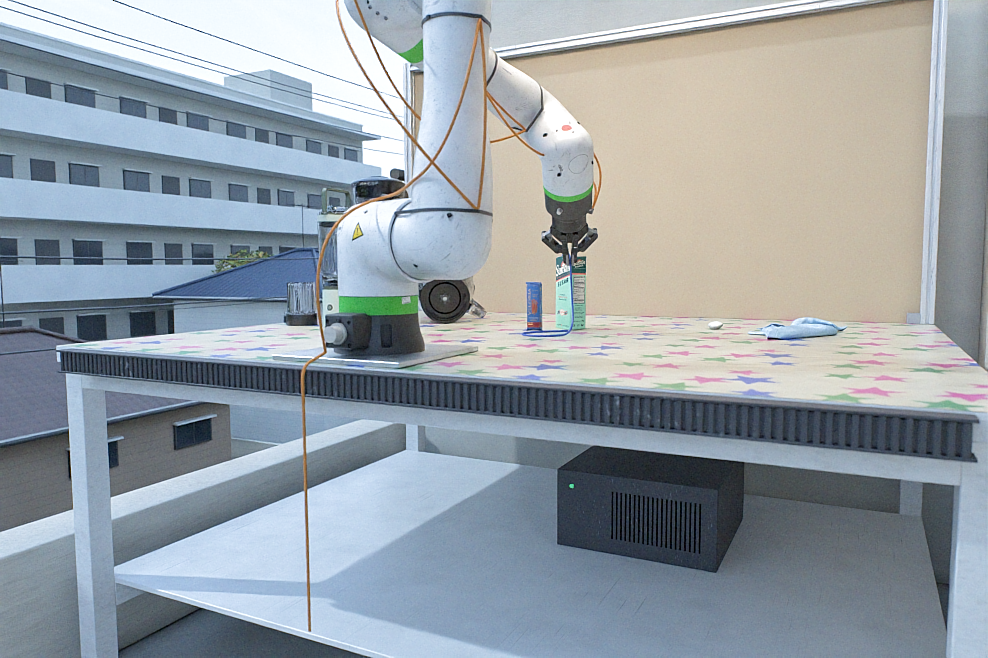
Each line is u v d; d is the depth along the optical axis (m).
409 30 1.212
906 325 1.814
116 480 19.024
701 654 1.203
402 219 1.112
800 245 1.987
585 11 2.335
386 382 1.056
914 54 1.833
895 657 1.190
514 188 2.363
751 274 2.051
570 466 1.685
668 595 1.418
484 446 2.622
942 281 1.956
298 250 30.799
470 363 1.147
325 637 1.265
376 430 2.557
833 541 1.691
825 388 0.896
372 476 2.238
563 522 1.670
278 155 36.997
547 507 1.941
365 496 2.043
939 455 0.743
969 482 0.767
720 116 2.056
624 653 1.207
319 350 1.261
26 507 16.937
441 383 1.010
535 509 1.925
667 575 1.510
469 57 1.063
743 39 2.013
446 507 1.945
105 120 28.470
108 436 18.777
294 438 27.059
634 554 1.598
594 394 0.912
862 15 1.878
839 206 1.936
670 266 2.152
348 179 42.127
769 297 2.033
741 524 1.805
